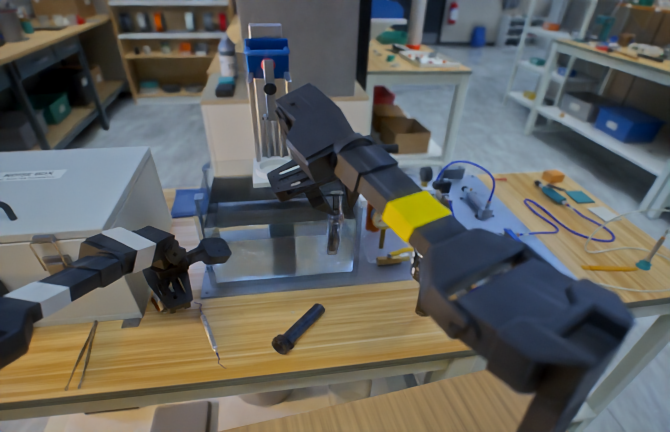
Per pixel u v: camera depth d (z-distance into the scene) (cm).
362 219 103.5
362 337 71.7
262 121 84.2
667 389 145.6
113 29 389.3
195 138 339.2
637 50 274.9
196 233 97.2
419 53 245.1
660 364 155.1
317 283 82.6
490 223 100.1
